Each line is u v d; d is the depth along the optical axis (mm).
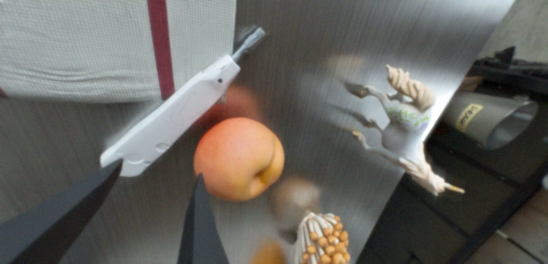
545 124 1119
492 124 1016
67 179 189
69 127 169
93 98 163
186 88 166
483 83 1303
